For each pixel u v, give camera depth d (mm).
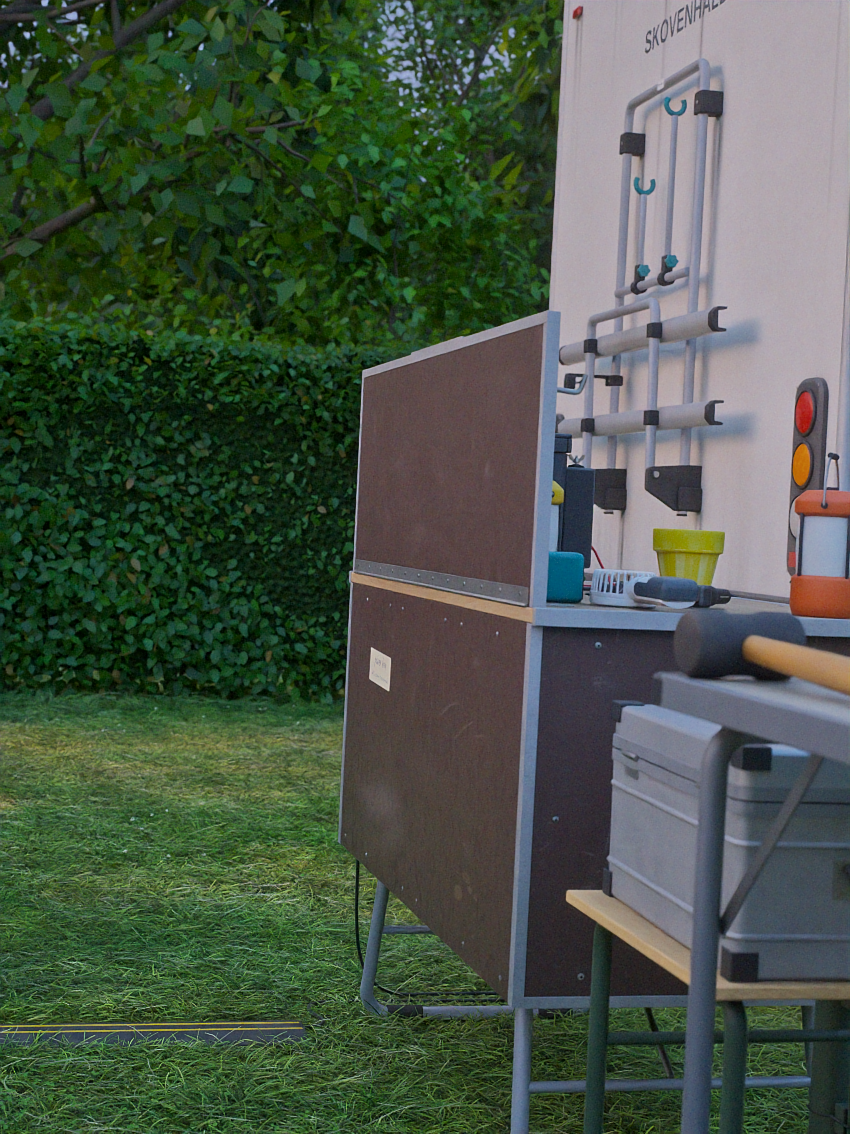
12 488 7647
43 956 3431
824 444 4305
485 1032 3080
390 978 3461
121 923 3717
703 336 5068
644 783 1889
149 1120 2596
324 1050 2935
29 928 3663
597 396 5918
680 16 5342
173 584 7773
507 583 2272
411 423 2813
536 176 38641
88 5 11699
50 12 11843
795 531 4382
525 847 2166
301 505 7899
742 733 1503
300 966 3488
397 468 2894
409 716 2736
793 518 4392
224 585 7802
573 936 2184
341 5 18363
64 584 7608
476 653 2389
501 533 2307
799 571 2298
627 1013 3295
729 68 4969
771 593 4566
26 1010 3109
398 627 2831
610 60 5933
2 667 7641
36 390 7627
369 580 3053
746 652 1481
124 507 7739
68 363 7563
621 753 1947
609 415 5458
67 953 3512
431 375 2701
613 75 5898
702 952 1503
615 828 1978
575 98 6273
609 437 5611
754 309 4740
